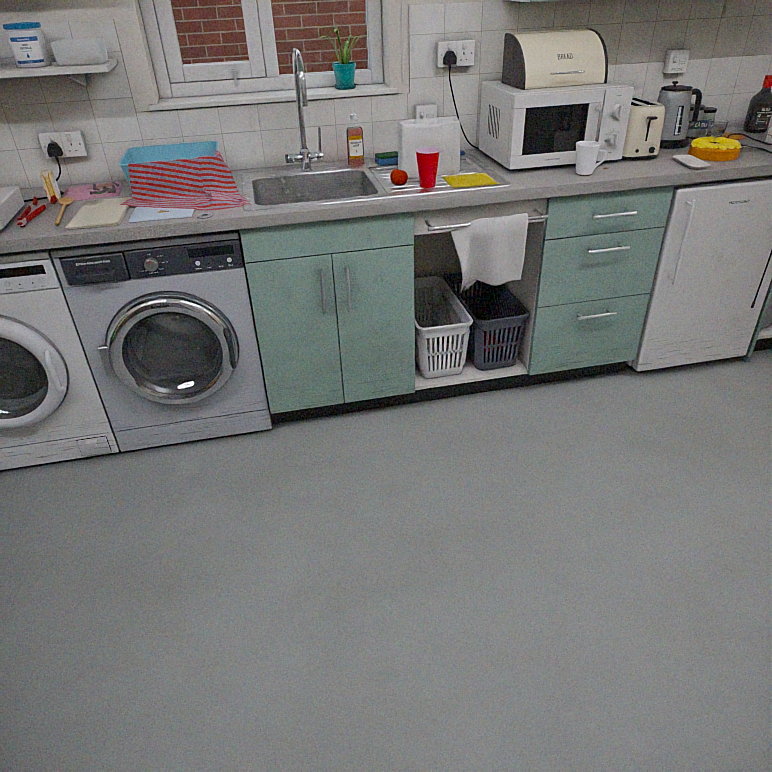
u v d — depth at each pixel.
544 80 2.262
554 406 2.631
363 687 1.625
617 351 2.678
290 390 2.437
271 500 2.216
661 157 2.448
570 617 1.779
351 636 1.751
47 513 2.199
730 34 2.628
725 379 2.757
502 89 2.288
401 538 2.047
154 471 2.368
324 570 1.948
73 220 2.012
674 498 2.158
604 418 2.550
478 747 1.490
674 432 2.459
